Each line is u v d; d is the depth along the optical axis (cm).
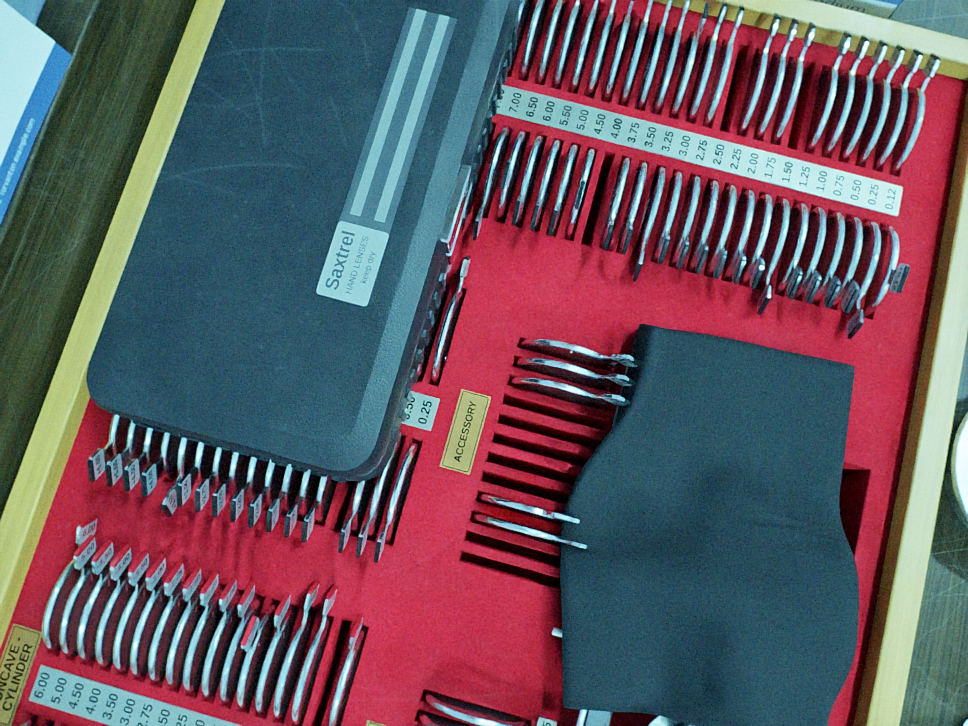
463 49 27.5
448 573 29.4
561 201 30.7
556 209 29.6
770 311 31.2
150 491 28.6
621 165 32.5
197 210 26.4
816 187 32.1
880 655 28.0
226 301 25.9
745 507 28.8
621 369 30.8
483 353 30.9
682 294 31.3
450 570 29.4
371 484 32.1
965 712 31.4
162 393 25.3
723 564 27.6
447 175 26.7
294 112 27.0
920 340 31.0
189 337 25.6
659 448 29.8
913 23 36.8
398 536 29.7
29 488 29.0
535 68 33.1
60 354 30.3
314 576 29.4
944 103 32.8
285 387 25.4
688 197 33.2
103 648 27.9
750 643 26.3
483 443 30.3
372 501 28.5
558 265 31.5
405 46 27.4
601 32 33.4
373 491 30.0
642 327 29.7
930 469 29.1
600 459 28.6
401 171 26.6
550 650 28.9
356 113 27.0
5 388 27.6
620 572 27.7
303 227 26.3
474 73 27.4
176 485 29.2
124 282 26.1
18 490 28.9
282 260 26.1
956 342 30.0
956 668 31.7
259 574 29.4
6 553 28.5
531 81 33.0
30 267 27.2
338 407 25.2
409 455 29.2
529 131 32.6
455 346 31.0
